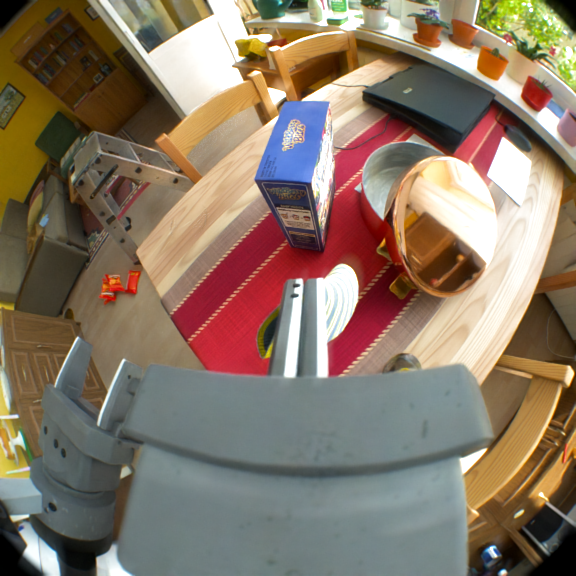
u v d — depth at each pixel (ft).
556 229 1.611
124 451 0.365
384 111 1.439
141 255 1.616
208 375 0.183
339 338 1.185
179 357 4.020
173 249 1.546
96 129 6.087
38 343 3.056
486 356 0.962
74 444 0.294
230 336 1.313
